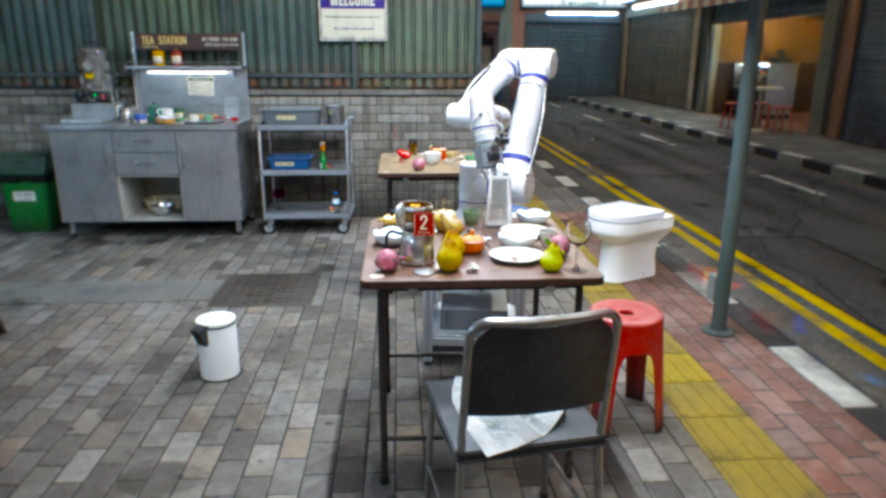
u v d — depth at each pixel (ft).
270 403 9.316
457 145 19.475
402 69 19.216
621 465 7.965
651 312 8.598
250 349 10.999
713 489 7.521
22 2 18.148
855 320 12.289
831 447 8.330
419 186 19.731
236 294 13.487
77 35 18.388
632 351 8.247
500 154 8.876
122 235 17.782
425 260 7.134
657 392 8.492
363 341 11.350
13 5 18.155
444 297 10.999
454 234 7.275
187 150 16.986
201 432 8.617
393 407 9.226
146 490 7.459
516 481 7.642
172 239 17.438
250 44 18.721
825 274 14.825
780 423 8.863
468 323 10.530
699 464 7.980
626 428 8.734
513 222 9.031
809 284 14.177
